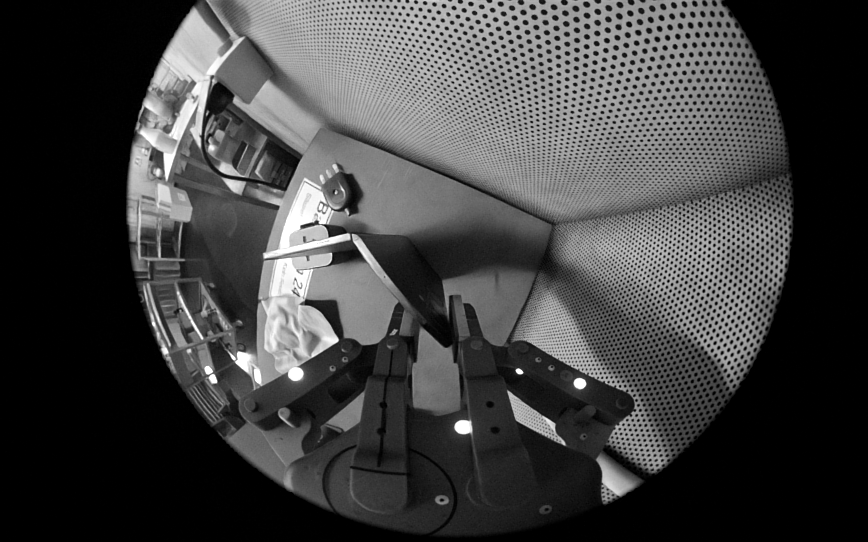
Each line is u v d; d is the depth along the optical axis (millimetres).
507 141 145
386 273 79
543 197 215
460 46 75
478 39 68
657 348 56
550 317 198
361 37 78
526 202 256
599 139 93
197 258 590
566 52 56
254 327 692
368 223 231
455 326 76
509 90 94
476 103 116
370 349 58
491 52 73
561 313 184
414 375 200
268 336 146
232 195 464
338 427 140
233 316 640
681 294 59
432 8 55
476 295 233
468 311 94
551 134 113
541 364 50
